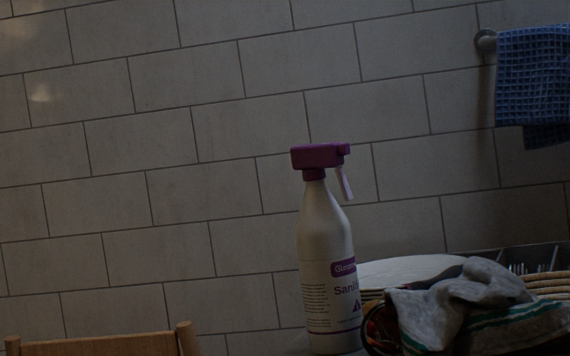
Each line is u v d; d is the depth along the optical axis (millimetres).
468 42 2402
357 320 2096
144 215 2655
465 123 2424
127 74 2626
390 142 2474
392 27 2444
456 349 1943
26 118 2710
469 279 1981
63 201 2709
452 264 2343
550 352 1889
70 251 2719
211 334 2643
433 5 2414
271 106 2540
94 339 2542
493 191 2424
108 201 2677
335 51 2485
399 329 1937
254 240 2588
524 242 2418
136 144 2640
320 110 2510
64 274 2731
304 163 2098
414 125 2455
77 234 2709
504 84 2314
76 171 2690
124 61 2624
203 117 2587
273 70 2529
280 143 2544
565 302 2032
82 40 2647
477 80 2406
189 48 2577
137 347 2514
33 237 2742
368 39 2461
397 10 2436
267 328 2603
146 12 2596
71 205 2704
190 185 2615
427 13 2419
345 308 2085
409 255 2492
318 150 2078
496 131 2407
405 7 2431
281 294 2585
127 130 2642
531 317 1849
